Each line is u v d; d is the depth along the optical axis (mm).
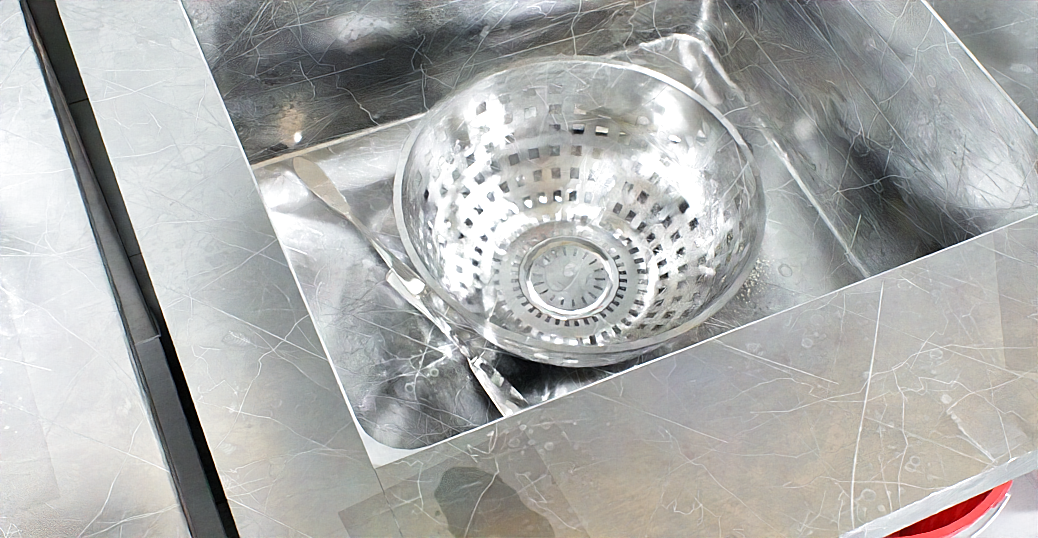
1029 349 654
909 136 861
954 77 795
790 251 979
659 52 1093
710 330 936
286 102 967
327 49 940
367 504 594
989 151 787
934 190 855
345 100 994
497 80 931
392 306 938
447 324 931
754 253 843
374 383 902
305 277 950
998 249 690
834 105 937
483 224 965
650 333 906
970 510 1078
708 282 906
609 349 798
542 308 940
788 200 1007
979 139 792
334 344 918
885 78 865
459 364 913
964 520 1030
